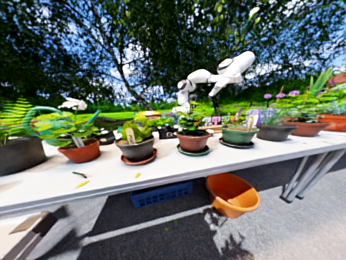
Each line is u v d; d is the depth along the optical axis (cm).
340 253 41.0
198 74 72.1
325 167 53.6
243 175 89.8
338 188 71.8
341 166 95.9
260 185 77.7
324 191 69.9
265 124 43.1
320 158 46.0
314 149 33.5
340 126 47.7
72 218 59.7
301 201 63.5
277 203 63.0
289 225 51.3
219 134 55.8
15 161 26.0
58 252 45.2
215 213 58.7
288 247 43.4
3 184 22.7
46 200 18.6
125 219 57.8
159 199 65.5
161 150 37.5
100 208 65.1
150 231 51.5
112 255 43.5
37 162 30.2
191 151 31.8
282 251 42.3
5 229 13.5
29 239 13.2
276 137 39.1
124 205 66.4
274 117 40.2
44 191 20.0
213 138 49.1
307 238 46.0
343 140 38.9
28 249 12.9
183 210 61.3
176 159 30.3
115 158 32.8
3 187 21.7
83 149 28.3
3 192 20.2
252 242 45.5
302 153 32.8
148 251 44.2
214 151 34.5
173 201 67.6
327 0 261.7
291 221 53.0
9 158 25.0
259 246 44.1
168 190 64.1
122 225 54.8
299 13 337.0
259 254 41.8
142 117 29.6
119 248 45.6
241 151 33.6
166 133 48.9
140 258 42.2
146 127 31.0
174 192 74.0
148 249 44.8
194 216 57.6
